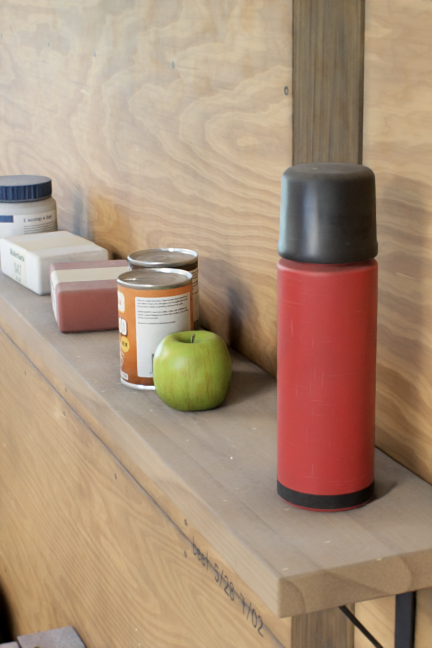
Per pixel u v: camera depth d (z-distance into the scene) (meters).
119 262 1.605
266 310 1.327
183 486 1.049
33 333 1.506
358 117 1.088
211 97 1.401
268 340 1.331
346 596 0.906
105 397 1.259
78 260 1.663
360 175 0.927
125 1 1.641
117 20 1.681
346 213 0.925
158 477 1.111
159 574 1.789
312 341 0.950
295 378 0.965
